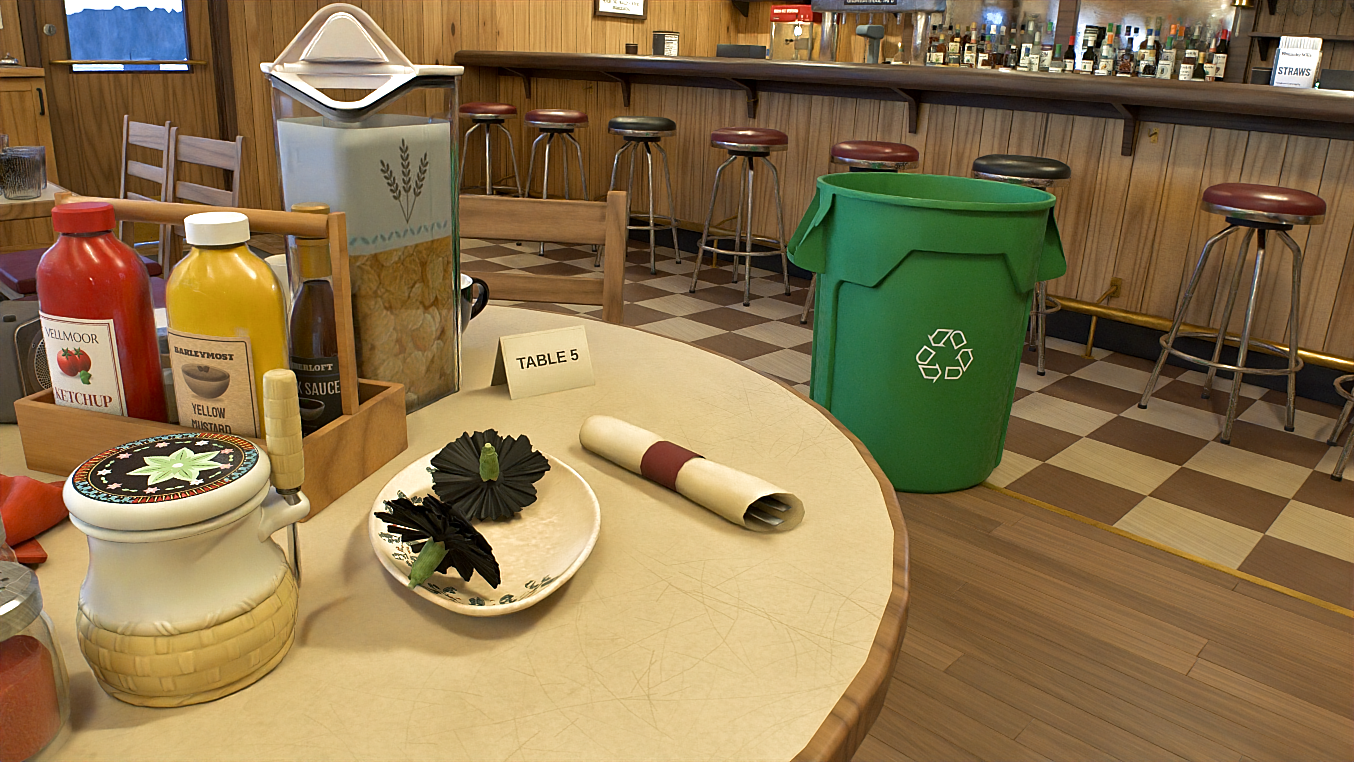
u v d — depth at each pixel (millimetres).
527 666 487
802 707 464
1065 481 2584
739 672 490
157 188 5138
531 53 5631
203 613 434
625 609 543
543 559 577
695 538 628
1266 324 3430
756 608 549
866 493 704
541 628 521
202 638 433
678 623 531
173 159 2460
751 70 4454
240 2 5129
